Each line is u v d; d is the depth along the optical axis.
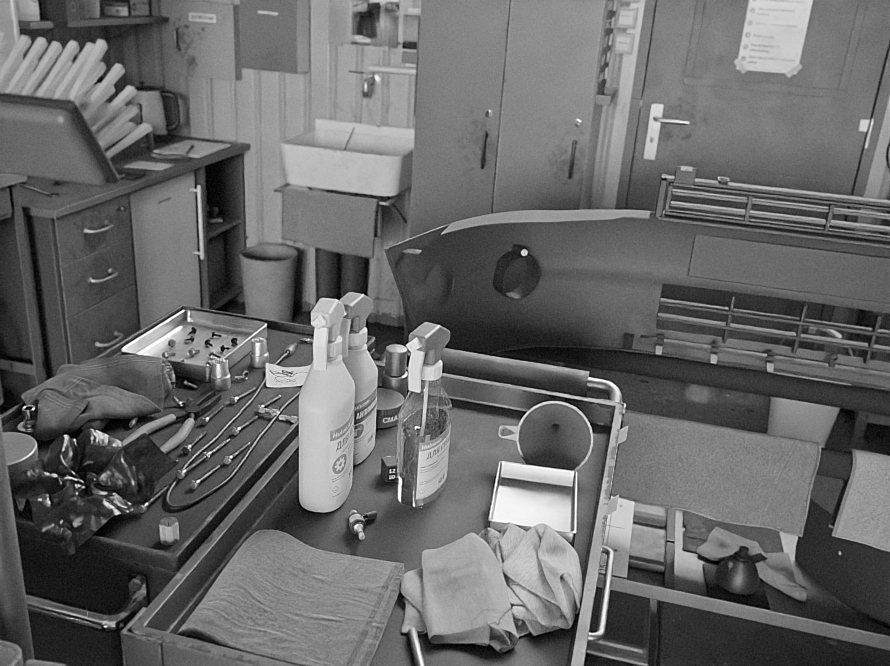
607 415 1.378
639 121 3.308
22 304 2.772
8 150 0.650
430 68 2.963
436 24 2.904
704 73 3.186
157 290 3.319
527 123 2.945
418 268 1.668
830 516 1.821
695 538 1.994
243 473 1.141
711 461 1.647
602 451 1.304
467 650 0.899
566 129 2.918
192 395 1.337
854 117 3.109
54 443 1.100
